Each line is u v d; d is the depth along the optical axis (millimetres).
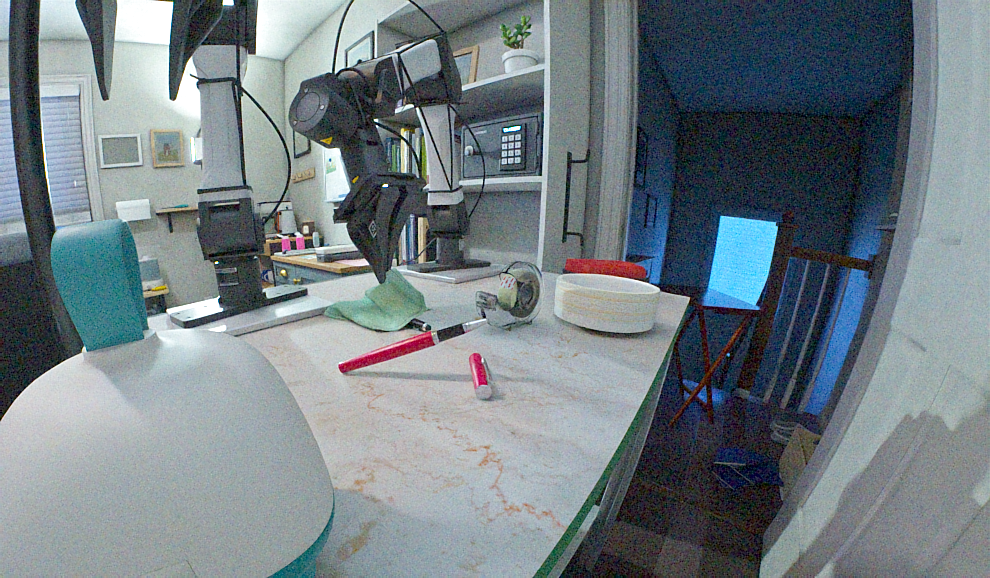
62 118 1403
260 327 378
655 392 606
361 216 367
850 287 2072
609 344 334
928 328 313
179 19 95
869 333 537
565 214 957
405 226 1351
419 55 433
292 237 2407
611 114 903
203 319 369
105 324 66
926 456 255
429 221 688
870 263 1053
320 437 192
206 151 329
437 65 476
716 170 3081
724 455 1186
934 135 290
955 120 224
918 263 360
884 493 330
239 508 63
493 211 1322
